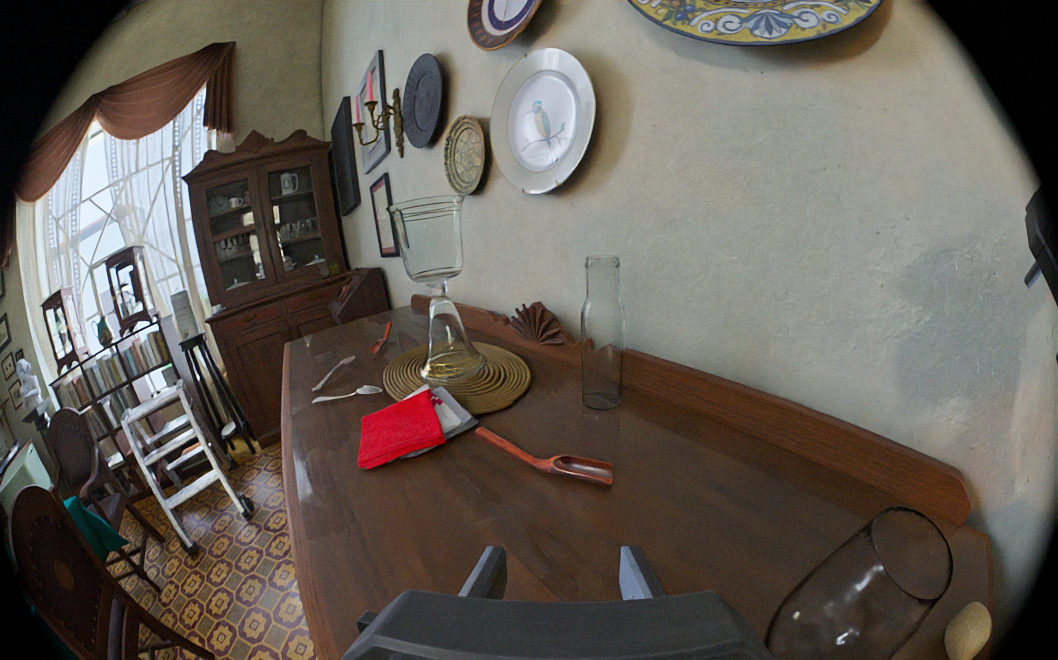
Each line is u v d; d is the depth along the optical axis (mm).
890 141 126
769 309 307
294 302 1803
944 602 74
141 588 680
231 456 1631
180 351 1473
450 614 71
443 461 355
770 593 169
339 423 443
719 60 217
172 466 1218
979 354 110
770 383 333
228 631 708
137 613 363
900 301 182
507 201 592
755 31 149
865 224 188
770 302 304
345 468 349
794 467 275
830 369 267
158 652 451
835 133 170
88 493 495
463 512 285
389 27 668
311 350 804
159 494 908
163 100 749
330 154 1821
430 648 58
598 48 311
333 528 266
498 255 680
